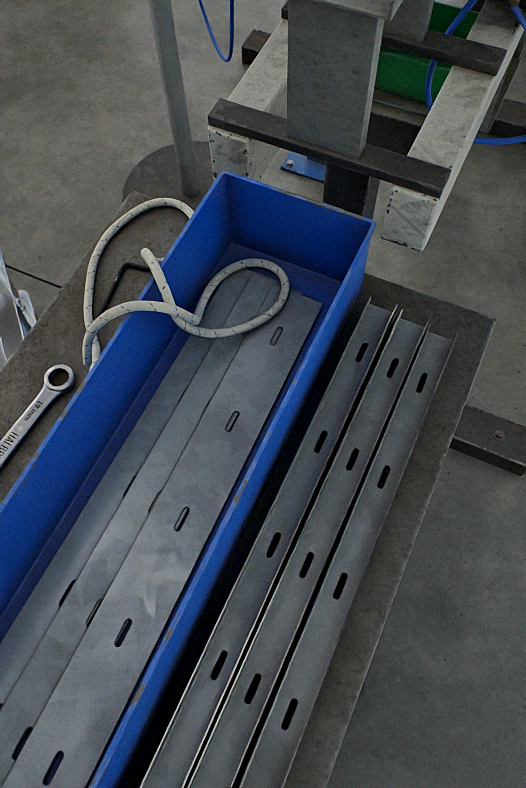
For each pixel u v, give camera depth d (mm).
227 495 629
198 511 622
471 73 735
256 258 759
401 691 1117
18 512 546
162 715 551
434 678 1124
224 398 673
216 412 666
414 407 651
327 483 618
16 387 694
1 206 1627
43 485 568
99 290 747
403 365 672
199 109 1760
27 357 711
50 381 694
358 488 634
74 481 623
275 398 674
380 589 591
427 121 705
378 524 600
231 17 972
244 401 672
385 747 1081
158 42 1248
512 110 1651
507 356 1398
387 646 1149
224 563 585
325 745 538
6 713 549
